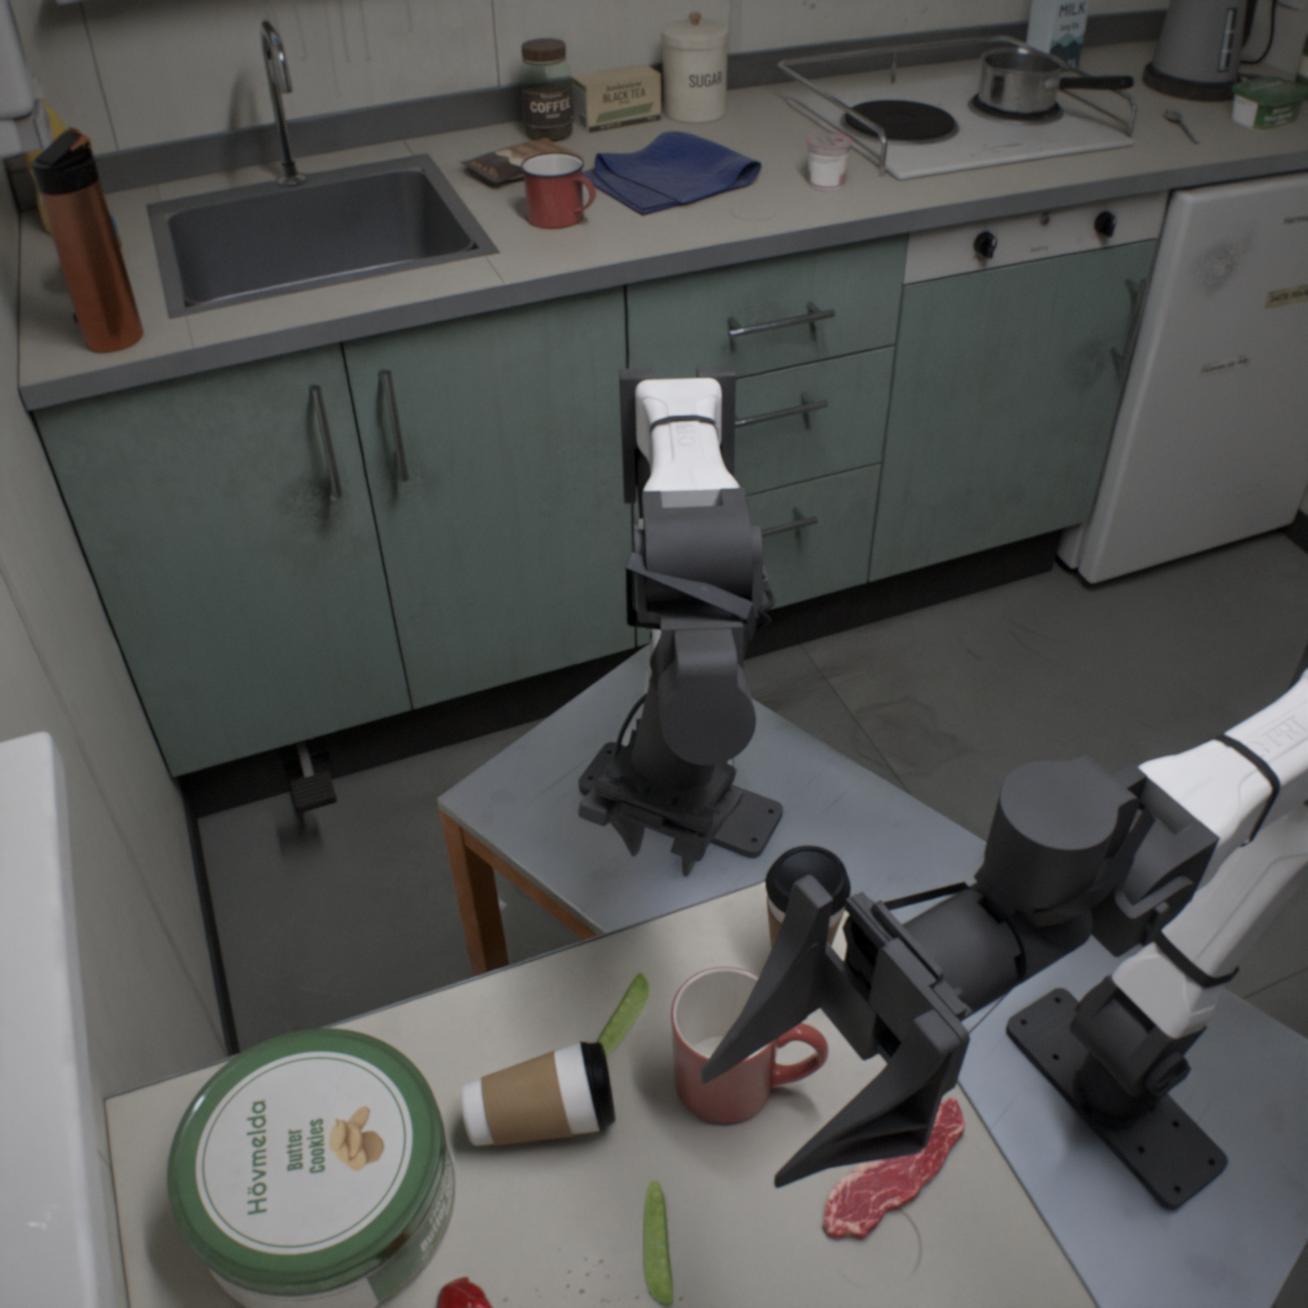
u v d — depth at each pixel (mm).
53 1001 547
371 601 1887
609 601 2071
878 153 1919
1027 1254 849
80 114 1821
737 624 780
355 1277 785
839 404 1992
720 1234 867
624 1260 854
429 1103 861
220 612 1796
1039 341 2069
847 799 1258
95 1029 993
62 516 1570
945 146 1942
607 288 1707
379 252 1983
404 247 1993
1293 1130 983
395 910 1974
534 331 1706
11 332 1519
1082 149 1949
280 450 1672
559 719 1347
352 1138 842
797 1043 978
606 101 2005
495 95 2035
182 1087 953
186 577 1738
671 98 2045
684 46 1972
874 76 2239
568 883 1186
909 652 2401
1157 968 888
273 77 1783
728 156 1871
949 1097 941
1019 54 2074
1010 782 613
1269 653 2385
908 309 1924
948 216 1811
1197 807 682
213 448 1632
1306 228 2078
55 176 1359
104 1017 1038
